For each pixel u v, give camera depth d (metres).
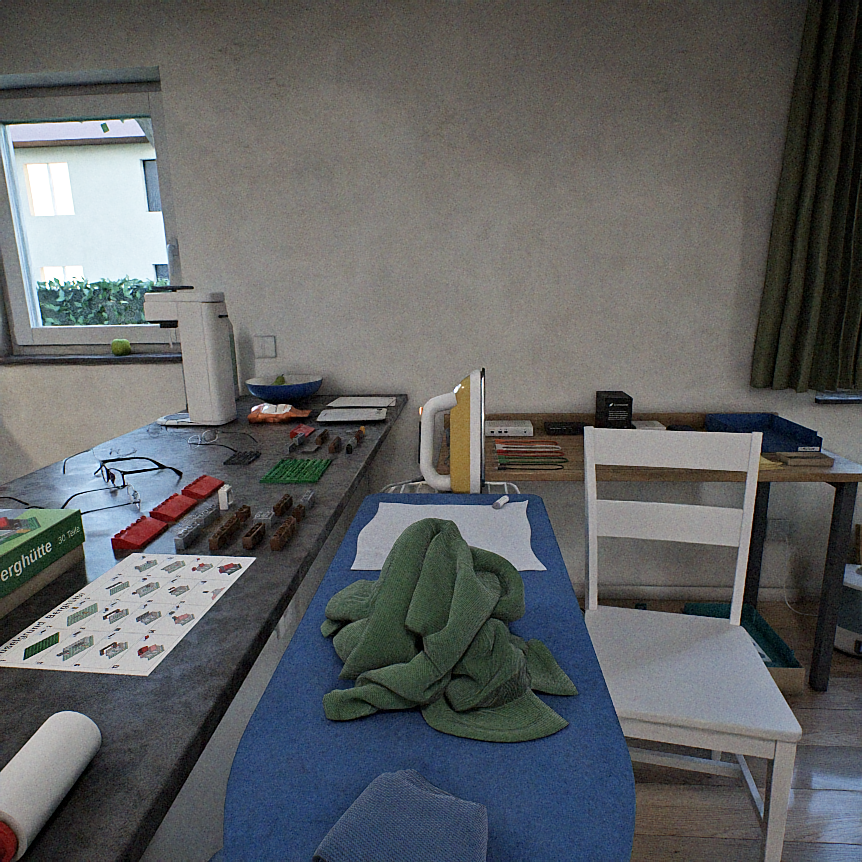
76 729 0.505
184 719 0.580
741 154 2.142
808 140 1.991
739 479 1.765
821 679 1.934
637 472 1.789
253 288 2.381
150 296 1.822
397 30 2.133
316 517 1.100
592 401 2.383
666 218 2.209
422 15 2.117
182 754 0.537
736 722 1.186
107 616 0.770
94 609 0.789
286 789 0.520
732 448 1.520
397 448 2.488
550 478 1.807
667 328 2.298
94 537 1.030
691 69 2.093
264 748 0.567
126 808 0.480
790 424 2.140
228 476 1.363
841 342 2.071
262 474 1.373
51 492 1.277
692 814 1.502
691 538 1.555
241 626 0.741
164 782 0.506
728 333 2.285
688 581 2.526
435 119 2.190
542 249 2.266
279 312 2.395
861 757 1.671
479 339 2.360
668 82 2.107
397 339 2.384
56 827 0.464
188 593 0.826
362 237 2.305
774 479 1.757
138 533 1.006
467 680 0.624
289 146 2.249
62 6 2.197
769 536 2.446
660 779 1.612
